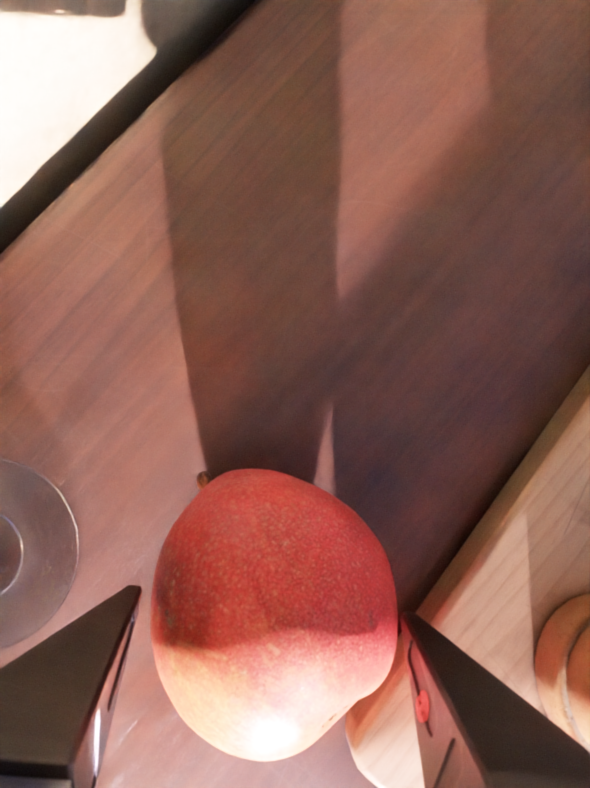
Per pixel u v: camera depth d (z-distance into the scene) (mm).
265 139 224
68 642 126
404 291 220
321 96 227
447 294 221
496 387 218
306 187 223
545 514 193
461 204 226
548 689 178
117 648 128
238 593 137
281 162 223
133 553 202
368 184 224
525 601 190
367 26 232
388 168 226
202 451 208
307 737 139
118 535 203
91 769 117
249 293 216
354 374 215
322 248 220
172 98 223
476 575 190
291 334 215
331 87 228
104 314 212
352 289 219
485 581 190
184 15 225
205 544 148
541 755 111
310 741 146
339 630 136
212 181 220
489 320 221
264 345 214
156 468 206
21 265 212
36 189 227
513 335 221
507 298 223
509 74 234
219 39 228
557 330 222
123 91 228
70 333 210
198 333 213
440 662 139
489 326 221
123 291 213
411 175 226
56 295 211
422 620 158
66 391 207
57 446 205
